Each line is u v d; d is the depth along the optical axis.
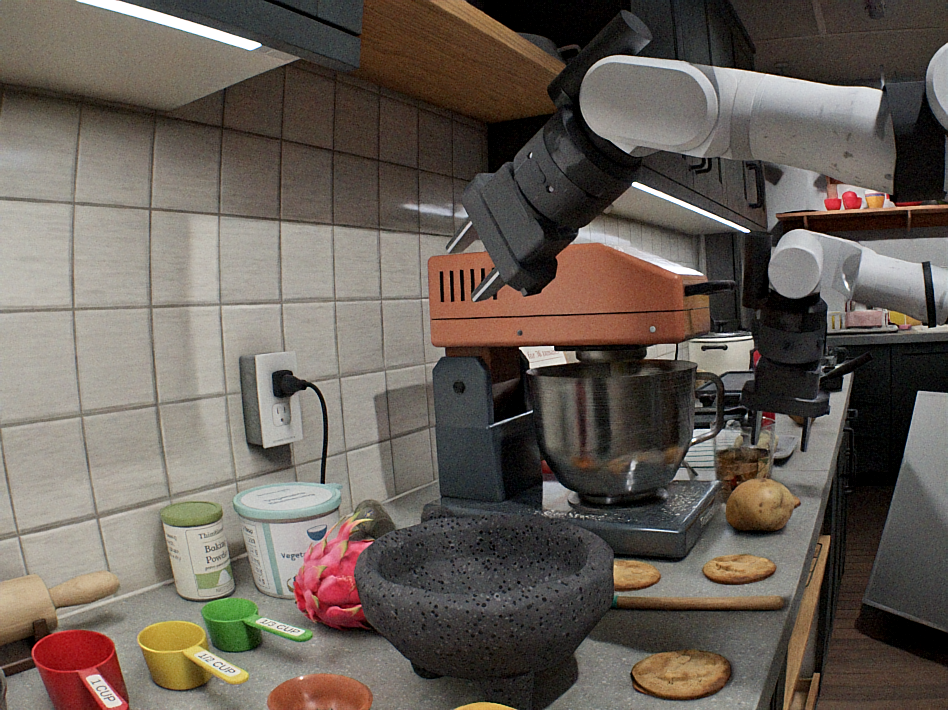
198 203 0.753
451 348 0.957
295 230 0.918
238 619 0.567
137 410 0.653
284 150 0.896
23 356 0.514
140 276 0.669
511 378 0.988
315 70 0.949
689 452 1.265
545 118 1.380
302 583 0.578
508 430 0.956
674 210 2.074
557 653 0.452
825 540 1.591
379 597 0.434
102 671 0.362
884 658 1.941
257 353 0.842
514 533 0.597
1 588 0.393
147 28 0.467
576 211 0.583
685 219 2.340
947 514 2.004
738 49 2.492
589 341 0.850
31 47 0.427
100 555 0.572
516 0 1.402
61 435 0.550
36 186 0.531
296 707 0.417
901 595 2.037
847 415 2.549
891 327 4.206
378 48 0.924
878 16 2.912
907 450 2.245
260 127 0.851
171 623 0.484
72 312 0.578
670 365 0.987
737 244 3.985
